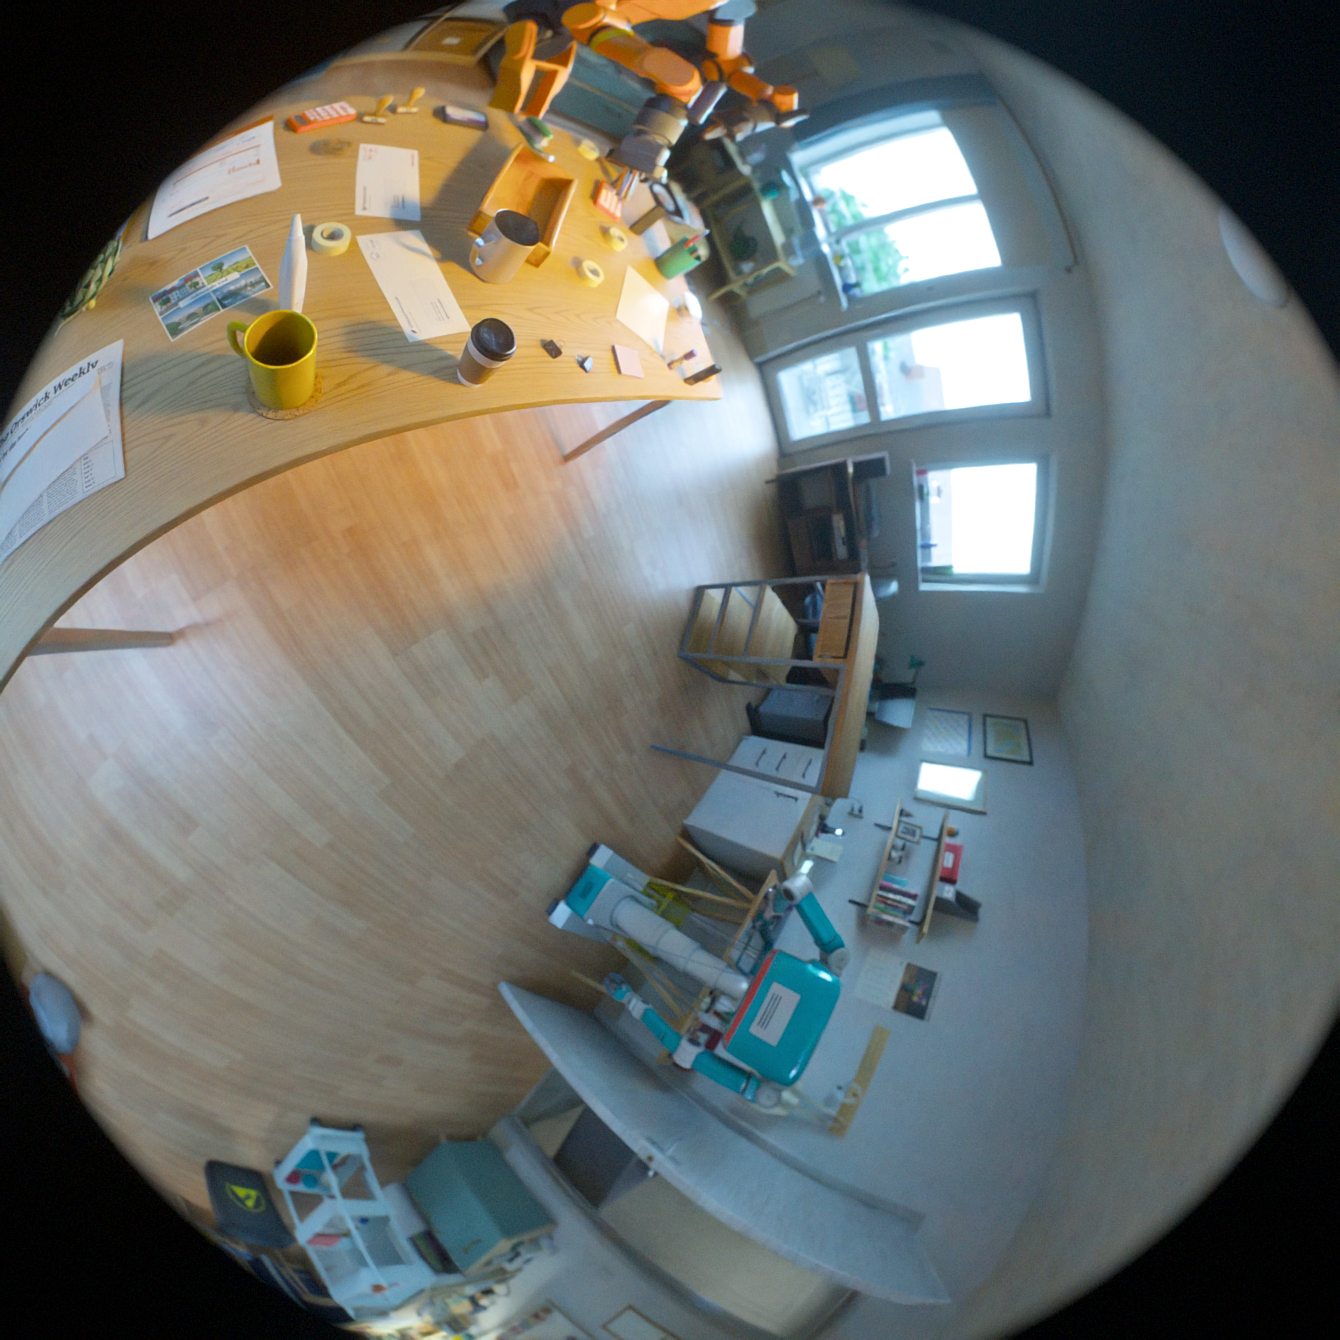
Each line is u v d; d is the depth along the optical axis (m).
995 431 1.649
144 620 0.343
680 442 1.765
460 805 1.108
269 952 0.566
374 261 0.209
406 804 0.957
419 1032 0.917
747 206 1.276
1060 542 1.771
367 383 0.279
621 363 0.570
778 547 2.866
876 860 2.015
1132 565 1.170
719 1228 1.091
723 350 1.960
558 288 0.430
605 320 0.523
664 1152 0.631
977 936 1.391
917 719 2.871
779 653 1.944
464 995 1.093
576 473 1.308
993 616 2.411
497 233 0.256
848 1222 0.435
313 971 0.663
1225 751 0.503
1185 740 0.738
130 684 0.323
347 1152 0.434
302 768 0.708
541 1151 1.045
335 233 0.144
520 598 1.217
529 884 1.352
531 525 1.201
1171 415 0.566
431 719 1.013
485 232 0.257
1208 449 0.425
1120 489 1.168
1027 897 1.411
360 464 0.718
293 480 0.588
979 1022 1.053
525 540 1.194
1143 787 0.988
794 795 2.064
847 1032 1.277
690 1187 0.506
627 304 0.549
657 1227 1.143
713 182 1.080
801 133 0.705
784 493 2.554
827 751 1.316
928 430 1.918
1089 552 1.659
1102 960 0.874
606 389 0.567
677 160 1.177
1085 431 1.263
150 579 0.341
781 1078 0.738
